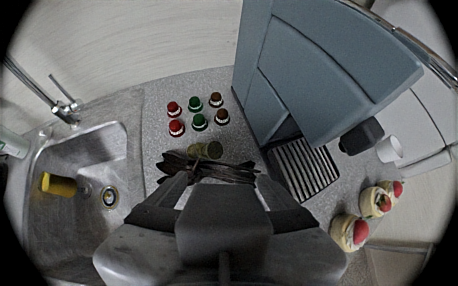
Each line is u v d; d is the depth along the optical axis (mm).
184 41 291
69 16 111
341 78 72
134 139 242
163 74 352
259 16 131
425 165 183
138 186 199
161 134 257
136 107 281
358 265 663
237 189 60
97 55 213
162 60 313
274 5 102
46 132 202
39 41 97
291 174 207
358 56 55
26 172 140
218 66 400
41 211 138
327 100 89
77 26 137
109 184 329
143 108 284
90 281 96
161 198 97
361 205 201
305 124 121
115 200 310
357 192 225
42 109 205
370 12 52
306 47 91
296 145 234
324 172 212
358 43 51
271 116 179
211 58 366
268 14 117
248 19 155
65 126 231
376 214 166
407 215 425
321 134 103
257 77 186
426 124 177
